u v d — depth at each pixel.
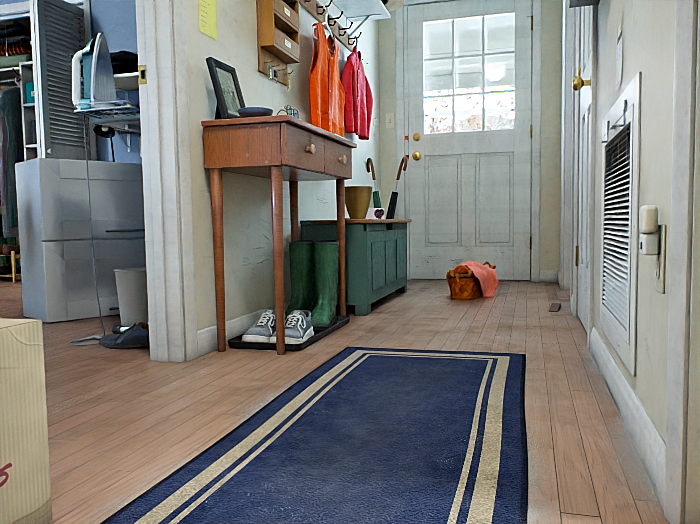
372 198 4.352
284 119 1.958
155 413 1.438
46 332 2.562
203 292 2.095
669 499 0.885
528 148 4.270
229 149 2.034
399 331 2.456
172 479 1.048
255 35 2.481
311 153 2.148
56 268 2.811
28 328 0.878
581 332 2.372
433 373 1.745
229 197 2.273
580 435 1.248
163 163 1.932
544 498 0.970
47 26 4.032
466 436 1.233
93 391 1.638
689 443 0.841
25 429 0.873
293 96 2.884
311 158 2.208
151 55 1.903
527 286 4.020
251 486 1.015
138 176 3.074
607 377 1.583
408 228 4.553
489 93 4.324
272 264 2.658
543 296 3.490
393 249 3.394
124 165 3.020
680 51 0.836
